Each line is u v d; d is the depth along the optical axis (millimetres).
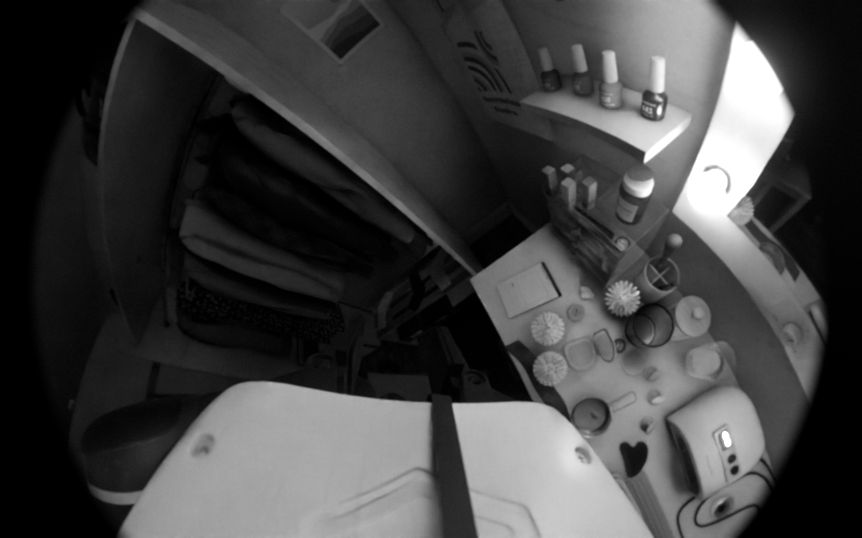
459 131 880
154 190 382
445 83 675
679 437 175
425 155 940
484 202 1305
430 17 333
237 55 194
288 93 317
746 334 114
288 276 616
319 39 401
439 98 726
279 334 1056
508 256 570
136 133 169
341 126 546
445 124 835
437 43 443
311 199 460
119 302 329
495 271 580
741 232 84
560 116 219
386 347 1736
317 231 526
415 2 297
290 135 350
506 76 323
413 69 599
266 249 588
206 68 266
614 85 136
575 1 96
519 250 555
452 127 855
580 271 435
